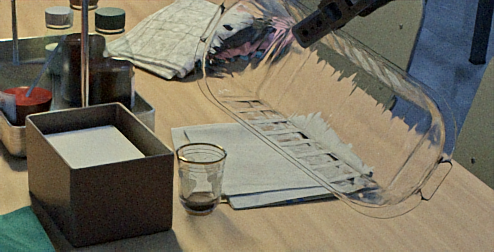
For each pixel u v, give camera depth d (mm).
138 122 1059
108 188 982
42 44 1423
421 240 1016
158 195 1006
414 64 3708
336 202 1084
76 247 1000
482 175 1353
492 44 3900
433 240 1017
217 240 1014
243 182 1103
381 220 1051
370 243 1011
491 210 1071
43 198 1057
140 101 1237
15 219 1037
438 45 3886
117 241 1011
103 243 1007
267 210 1068
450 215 1061
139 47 1440
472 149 1376
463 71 3651
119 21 1175
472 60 3714
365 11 907
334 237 1020
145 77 1393
